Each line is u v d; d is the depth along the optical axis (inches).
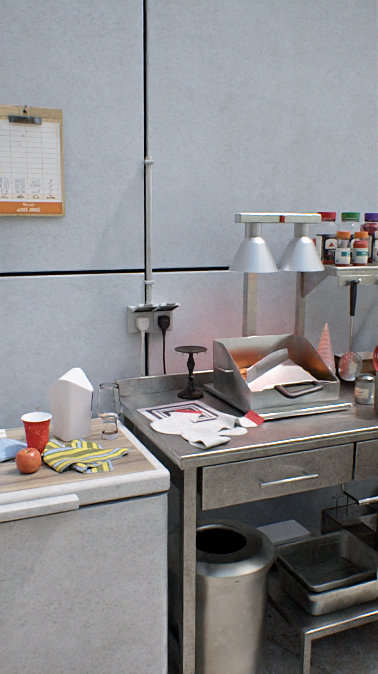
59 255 79.09
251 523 98.15
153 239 83.60
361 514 100.06
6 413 79.97
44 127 74.86
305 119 89.36
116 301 83.11
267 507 98.82
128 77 78.53
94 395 84.22
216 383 83.02
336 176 93.07
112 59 77.36
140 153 80.85
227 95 84.11
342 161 93.02
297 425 71.61
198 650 71.86
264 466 66.19
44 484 58.76
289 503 100.40
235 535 81.11
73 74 75.87
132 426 82.76
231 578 69.13
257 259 74.95
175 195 83.73
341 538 87.23
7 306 77.68
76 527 59.51
